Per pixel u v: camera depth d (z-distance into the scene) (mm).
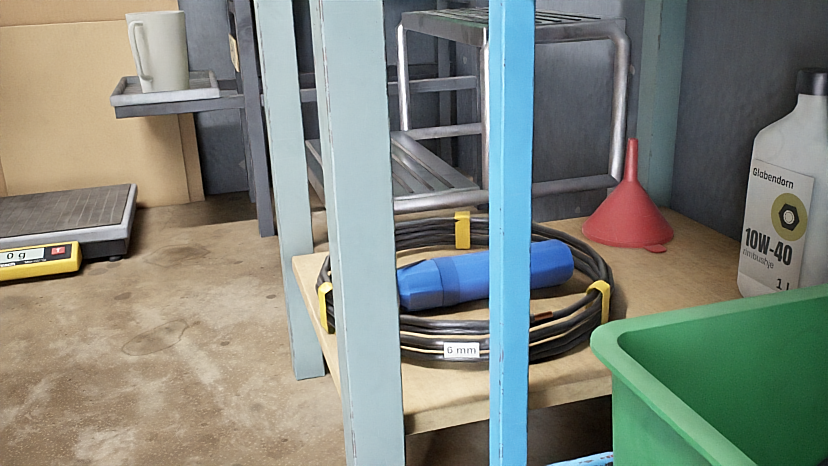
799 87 679
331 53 452
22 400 983
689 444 363
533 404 631
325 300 742
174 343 1119
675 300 779
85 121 1691
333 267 525
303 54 1815
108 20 1661
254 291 1288
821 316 475
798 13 824
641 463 414
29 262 1355
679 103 1050
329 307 727
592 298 703
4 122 1647
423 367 670
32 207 1555
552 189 1074
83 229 1415
